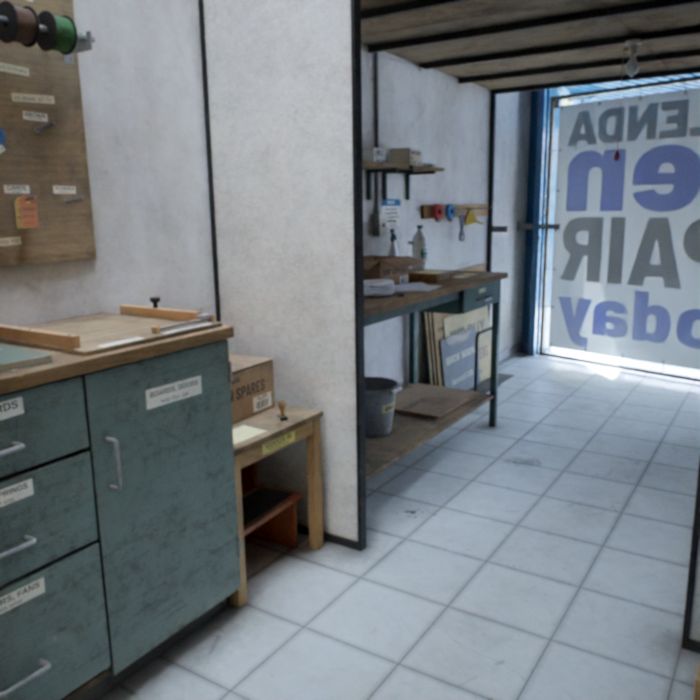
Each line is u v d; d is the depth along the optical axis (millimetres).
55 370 1447
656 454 3364
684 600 2133
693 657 1867
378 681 1792
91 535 1587
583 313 5204
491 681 1785
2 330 1704
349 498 2460
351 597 2178
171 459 1777
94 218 2138
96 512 1601
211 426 1891
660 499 2857
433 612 2091
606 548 2460
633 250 4843
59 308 2067
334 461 2467
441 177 4181
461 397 3665
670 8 2774
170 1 2303
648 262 4777
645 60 3673
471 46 3390
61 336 1575
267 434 2157
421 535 2578
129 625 1712
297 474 2575
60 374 1458
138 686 1787
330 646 1937
